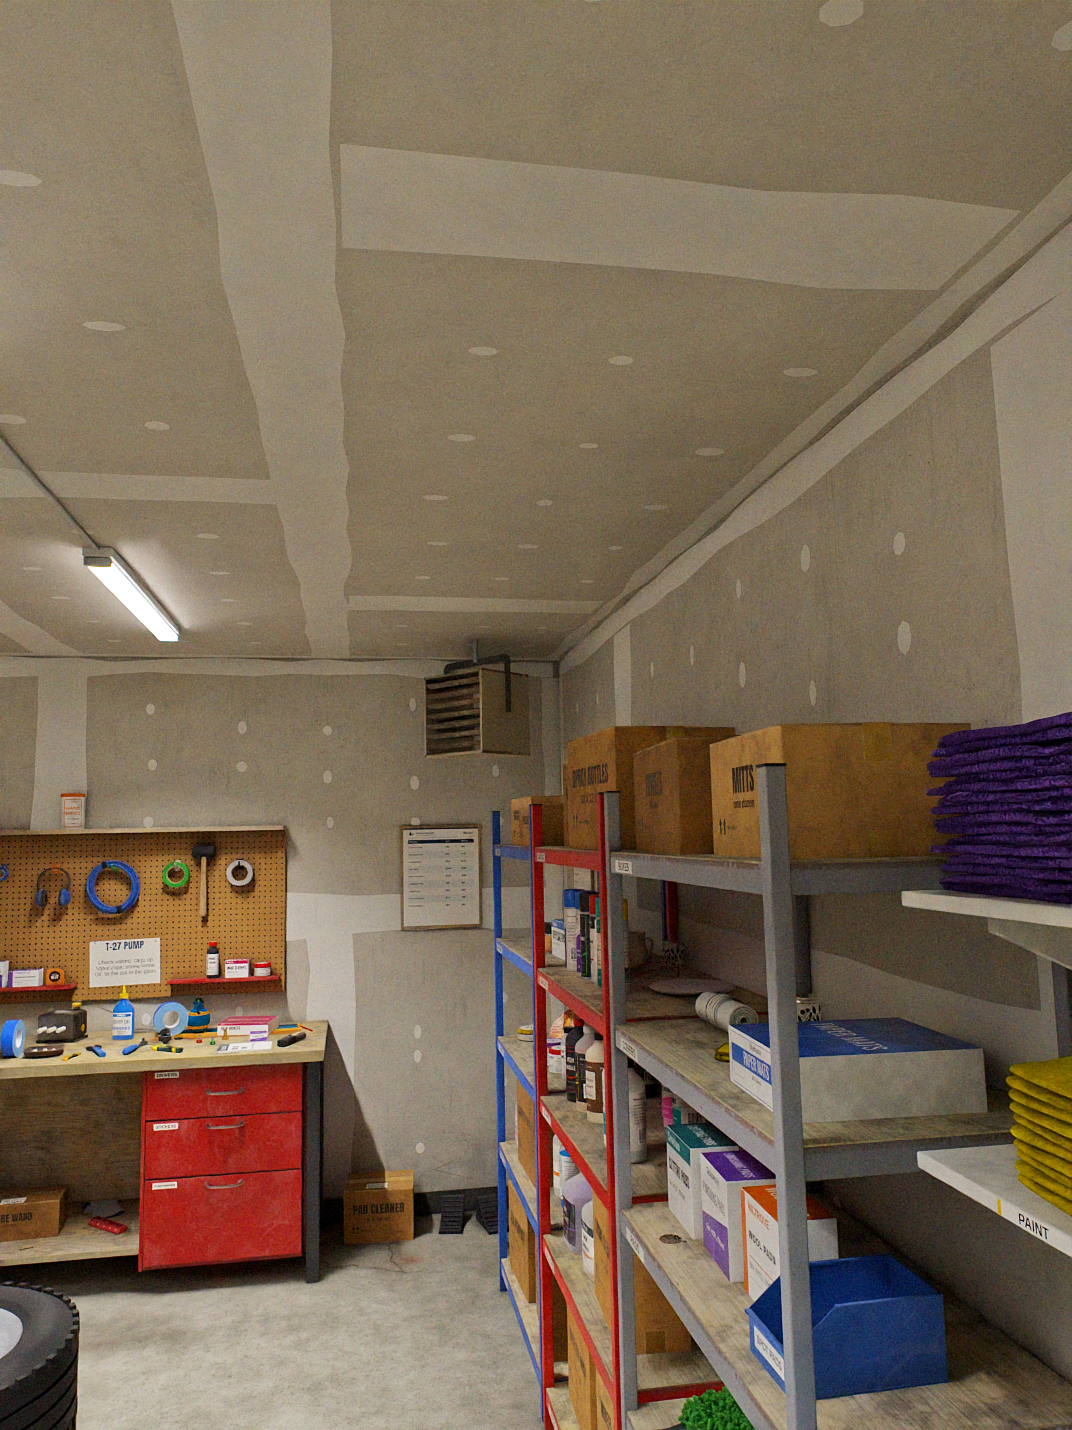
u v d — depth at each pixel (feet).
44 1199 13.449
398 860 16.057
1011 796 3.809
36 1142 14.591
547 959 11.024
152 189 4.432
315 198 4.516
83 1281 13.407
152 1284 13.274
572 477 8.150
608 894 7.383
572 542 9.987
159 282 5.173
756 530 8.573
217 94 3.872
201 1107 13.203
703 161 4.321
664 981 8.850
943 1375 4.817
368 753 16.169
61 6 3.451
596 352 6.027
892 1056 4.838
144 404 6.620
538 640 15.069
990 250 5.037
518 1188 11.510
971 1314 5.482
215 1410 10.321
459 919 16.066
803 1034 5.311
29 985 14.619
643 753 7.137
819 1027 5.487
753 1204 5.690
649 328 5.752
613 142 4.190
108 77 3.776
